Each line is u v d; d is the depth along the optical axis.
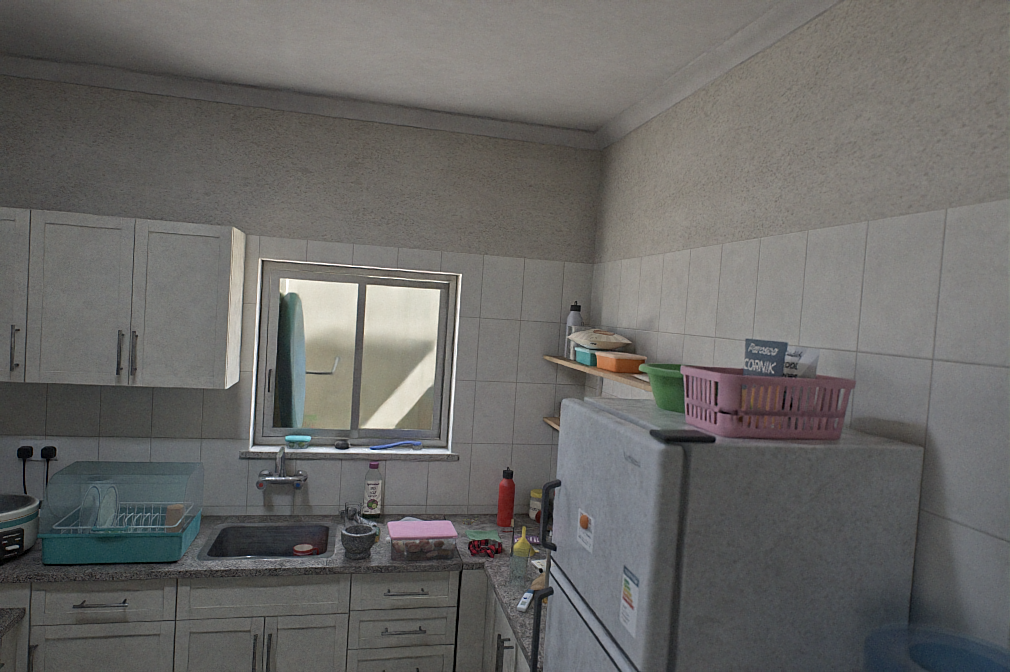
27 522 2.273
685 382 1.347
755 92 1.916
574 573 1.504
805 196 1.673
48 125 2.618
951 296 1.246
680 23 1.899
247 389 2.840
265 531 2.751
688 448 1.154
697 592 1.156
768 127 1.844
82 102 2.640
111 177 2.678
